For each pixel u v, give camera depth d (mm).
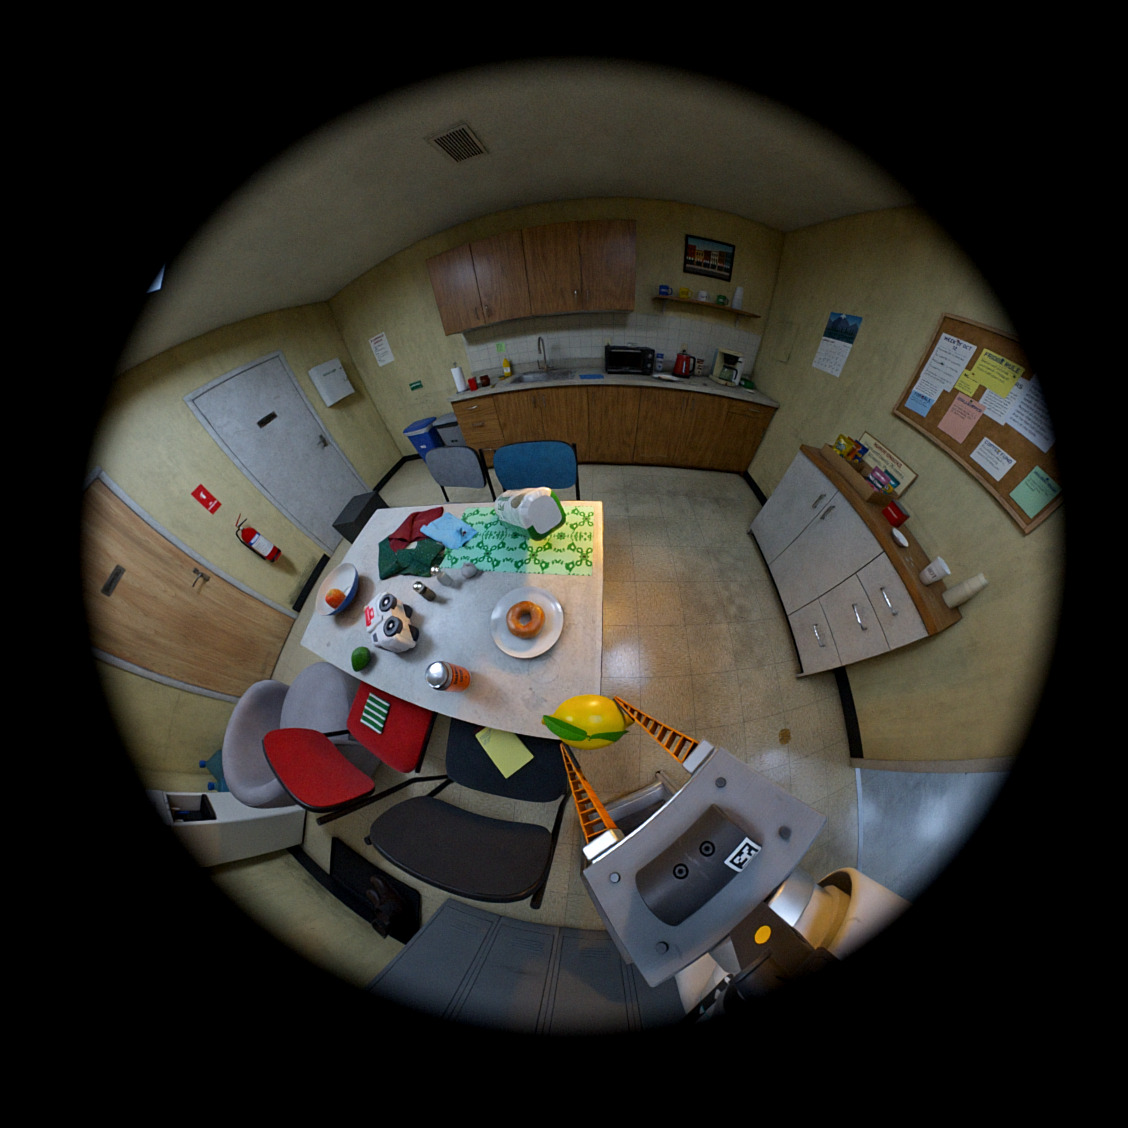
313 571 1532
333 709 616
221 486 573
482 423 1839
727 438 1748
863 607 545
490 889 133
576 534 735
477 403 1705
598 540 715
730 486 1982
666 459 2053
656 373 1676
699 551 1527
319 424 1407
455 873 152
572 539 723
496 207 613
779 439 1444
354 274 761
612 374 1613
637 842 67
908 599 334
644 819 493
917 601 293
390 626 463
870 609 507
